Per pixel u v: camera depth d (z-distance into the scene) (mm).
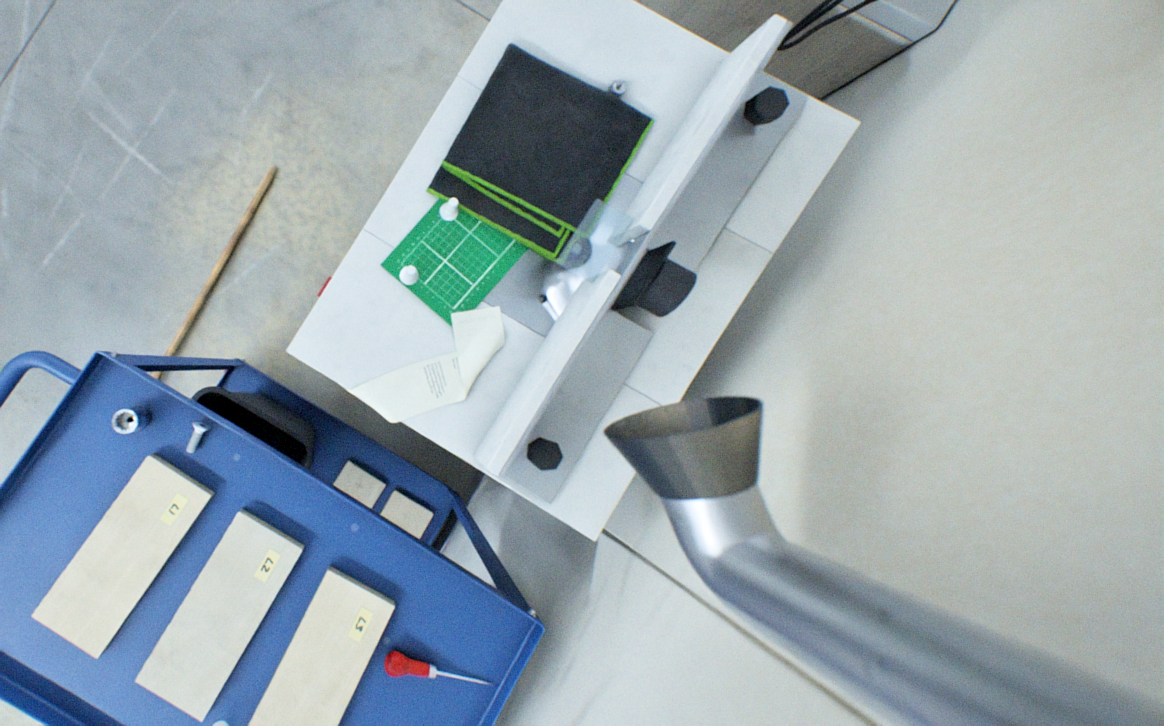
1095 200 485
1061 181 522
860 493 510
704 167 710
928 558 435
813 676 461
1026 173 558
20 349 1606
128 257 1619
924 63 815
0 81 1643
